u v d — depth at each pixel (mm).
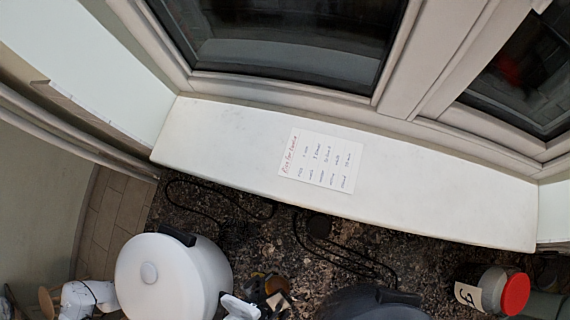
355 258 584
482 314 462
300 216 635
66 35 187
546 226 287
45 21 141
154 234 442
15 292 732
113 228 1624
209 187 680
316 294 565
